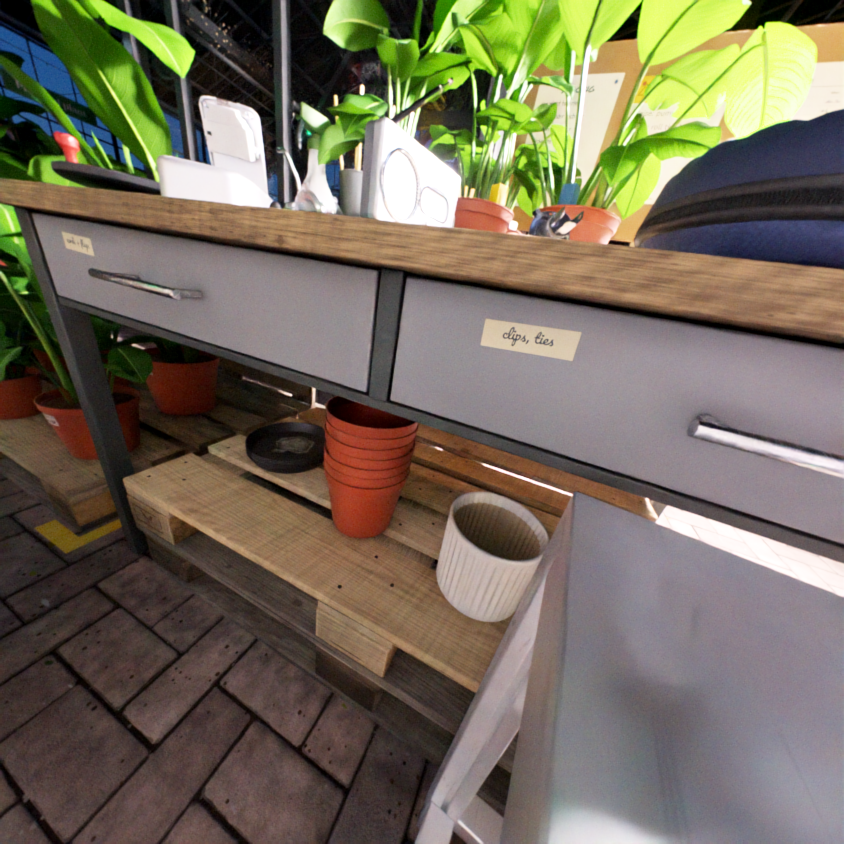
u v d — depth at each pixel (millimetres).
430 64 502
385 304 281
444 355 273
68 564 735
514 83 467
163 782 458
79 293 482
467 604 474
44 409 775
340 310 301
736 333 192
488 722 302
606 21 356
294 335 335
